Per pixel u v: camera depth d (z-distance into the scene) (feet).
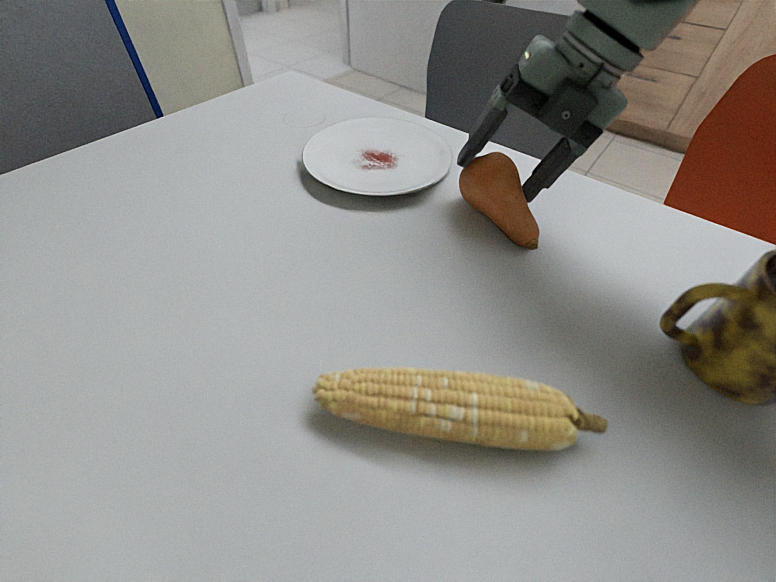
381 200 1.476
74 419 0.875
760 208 2.294
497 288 1.176
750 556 0.716
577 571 0.699
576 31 0.965
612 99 1.041
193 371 0.964
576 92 0.985
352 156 1.660
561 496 0.783
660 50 5.842
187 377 0.952
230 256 1.251
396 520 0.750
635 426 0.886
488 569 0.699
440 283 1.186
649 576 0.695
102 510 0.752
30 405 0.896
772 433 0.880
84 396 0.913
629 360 1.008
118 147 1.724
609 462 0.830
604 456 0.839
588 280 1.205
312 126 1.892
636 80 6.245
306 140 1.793
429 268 1.229
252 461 0.820
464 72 2.880
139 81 2.298
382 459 0.828
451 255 1.273
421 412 0.773
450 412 0.767
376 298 1.140
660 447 0.854
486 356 1.010
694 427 0.887
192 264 1.223
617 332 1.069
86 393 0.918
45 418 0.875
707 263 1.269
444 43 2.842
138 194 1.479
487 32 2.652
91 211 1.402
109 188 1.503
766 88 2.071
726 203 2.386
